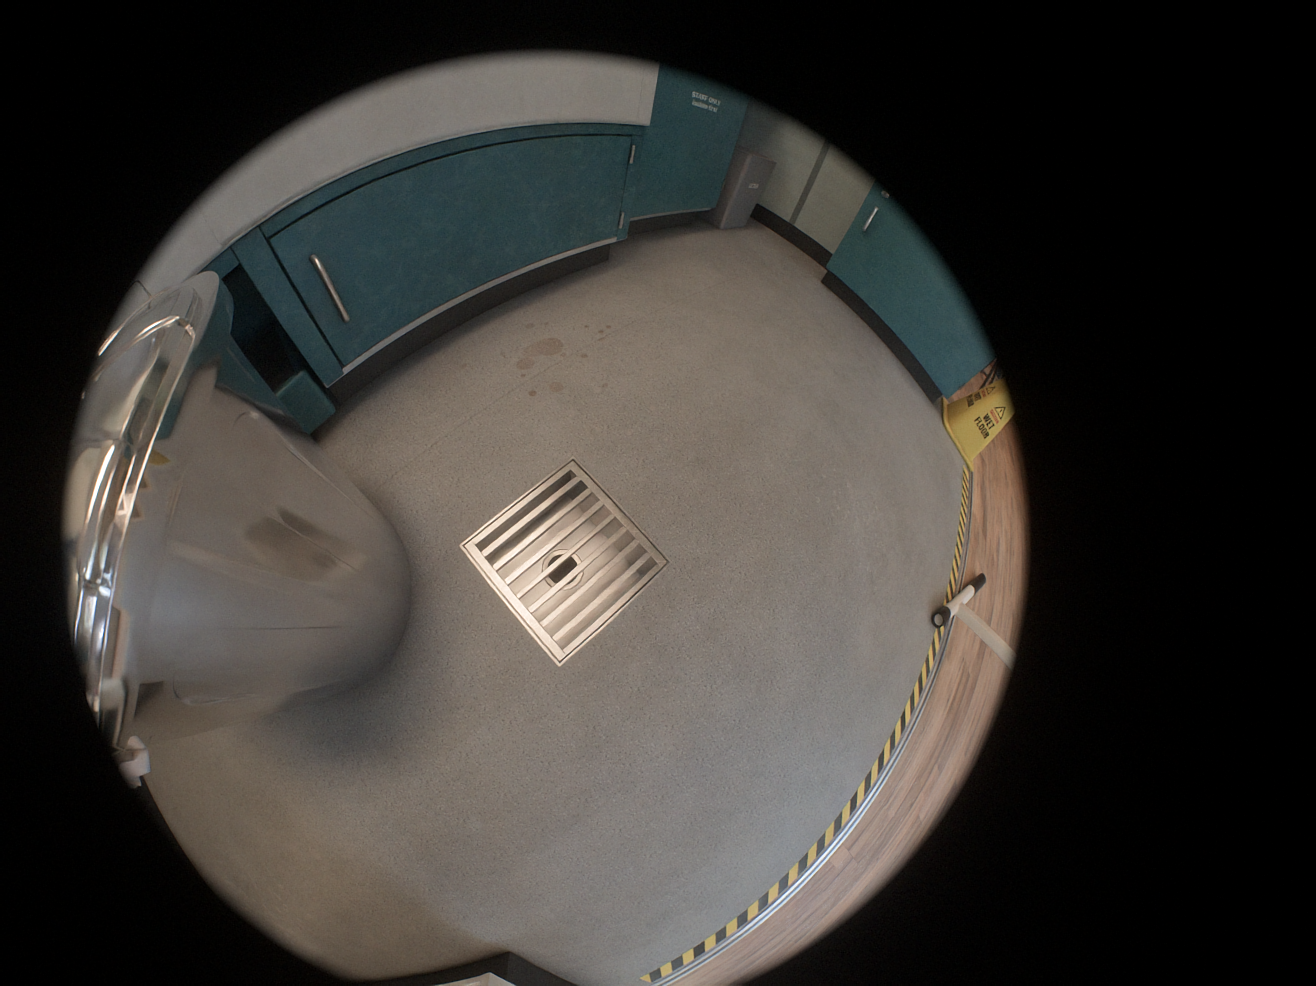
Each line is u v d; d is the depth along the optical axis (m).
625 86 0.224
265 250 0.239
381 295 0.445
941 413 0.715
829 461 0.605
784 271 0.845
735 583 0.531
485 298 0.657
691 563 0.540
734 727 0.465
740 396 0.639
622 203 0.544
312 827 0.392
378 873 0.375
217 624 0.140
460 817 0.424
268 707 0.230
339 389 0.589
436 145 0.254
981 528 0.577
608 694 0.485
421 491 0.569
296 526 0.226
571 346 0.662
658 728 0.469
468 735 0.465
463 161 0.302
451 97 0.178
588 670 0.495
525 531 0.682
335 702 0.469
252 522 0.169
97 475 0.054
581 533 0.682
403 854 0.394
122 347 0.065
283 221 0.223
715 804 0.426
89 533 0.050
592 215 0.542
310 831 0.389
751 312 0.735
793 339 0.715
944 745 0.387
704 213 0.887
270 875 0.330
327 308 0.392
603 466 0.584
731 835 0.403
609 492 0.571
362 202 0.278
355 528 0.344
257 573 0.176
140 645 0.072
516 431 0.601
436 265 0.463
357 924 0.319
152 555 0.080
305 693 0.285
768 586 0.529
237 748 0.422
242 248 0.210
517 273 0.595
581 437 0.599
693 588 0.529
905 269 0.465
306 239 0.271
